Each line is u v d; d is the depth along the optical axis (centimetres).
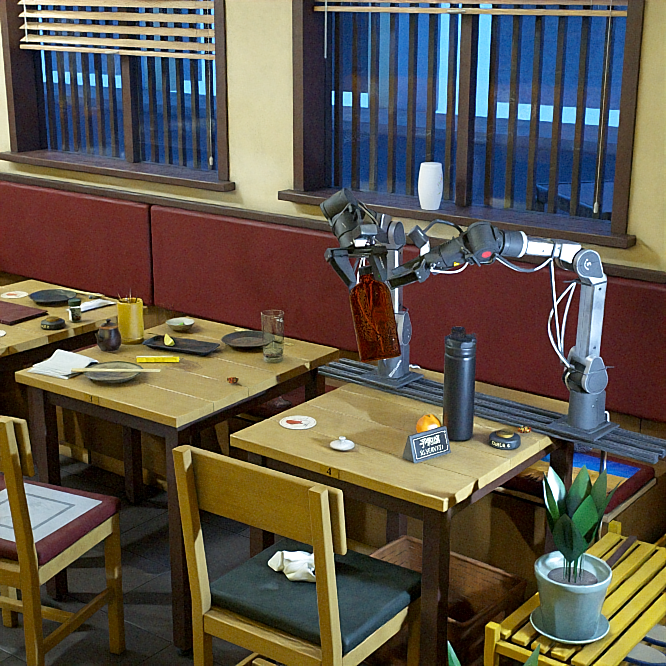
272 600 255.0
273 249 406.8
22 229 487.9
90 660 313.1
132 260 451.6
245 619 255.2
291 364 330.3
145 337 355.1
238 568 268.8
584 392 273.2
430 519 251.5
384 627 253.3
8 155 481.0
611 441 270.1
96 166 450.8
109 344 339.3
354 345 394.5
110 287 462.8
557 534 234.1
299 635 246.5
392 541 325.3
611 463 329.0
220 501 246.9
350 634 242.2
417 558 327.4
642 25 315.7
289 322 409.9
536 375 354.4
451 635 287.2
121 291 459.4
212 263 426.1
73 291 399.2
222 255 422.1
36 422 328.0
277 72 394.7
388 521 337.1
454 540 340.6
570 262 261.6
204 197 428.1
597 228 339.2
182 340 346.9
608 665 227.3
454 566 319.6
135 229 446.6
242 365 329.4
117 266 457.6
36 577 276.2
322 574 230.9
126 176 441.7
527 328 352.6
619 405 339.9
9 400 457.5
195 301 435.8
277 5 388.4
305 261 399.2
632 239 328.4
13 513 268.8
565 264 265.1
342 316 394.9
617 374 338.1
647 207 326.7
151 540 379.8
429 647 259.8
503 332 358.0
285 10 386.9
